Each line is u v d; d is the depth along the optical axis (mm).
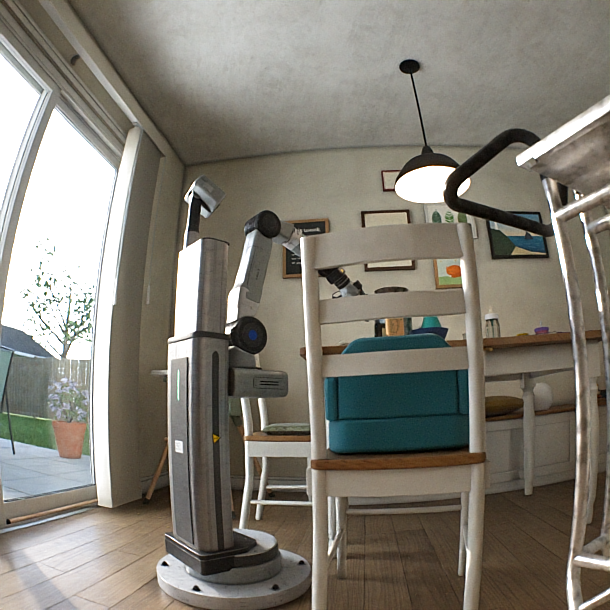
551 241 2726
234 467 2639
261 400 1977
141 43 1837
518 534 1308
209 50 1985
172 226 2975
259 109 2571
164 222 2837
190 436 1047
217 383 1096
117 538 1350
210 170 3158
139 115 2106
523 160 575
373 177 2983
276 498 2356
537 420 2093
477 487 764
